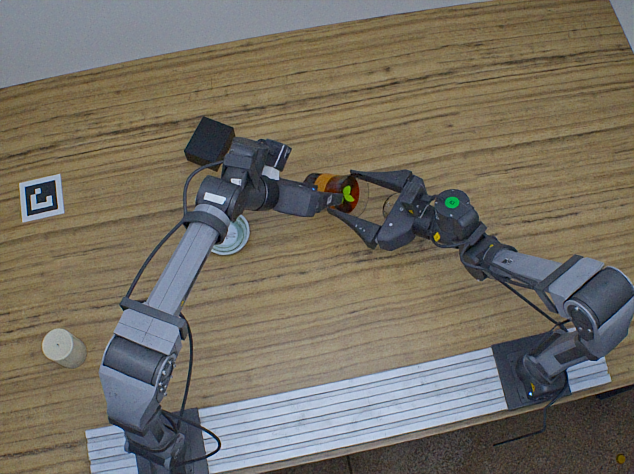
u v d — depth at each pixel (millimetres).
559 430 2083
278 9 1547
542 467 2046
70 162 1509
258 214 1475
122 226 1462
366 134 1541
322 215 1476
